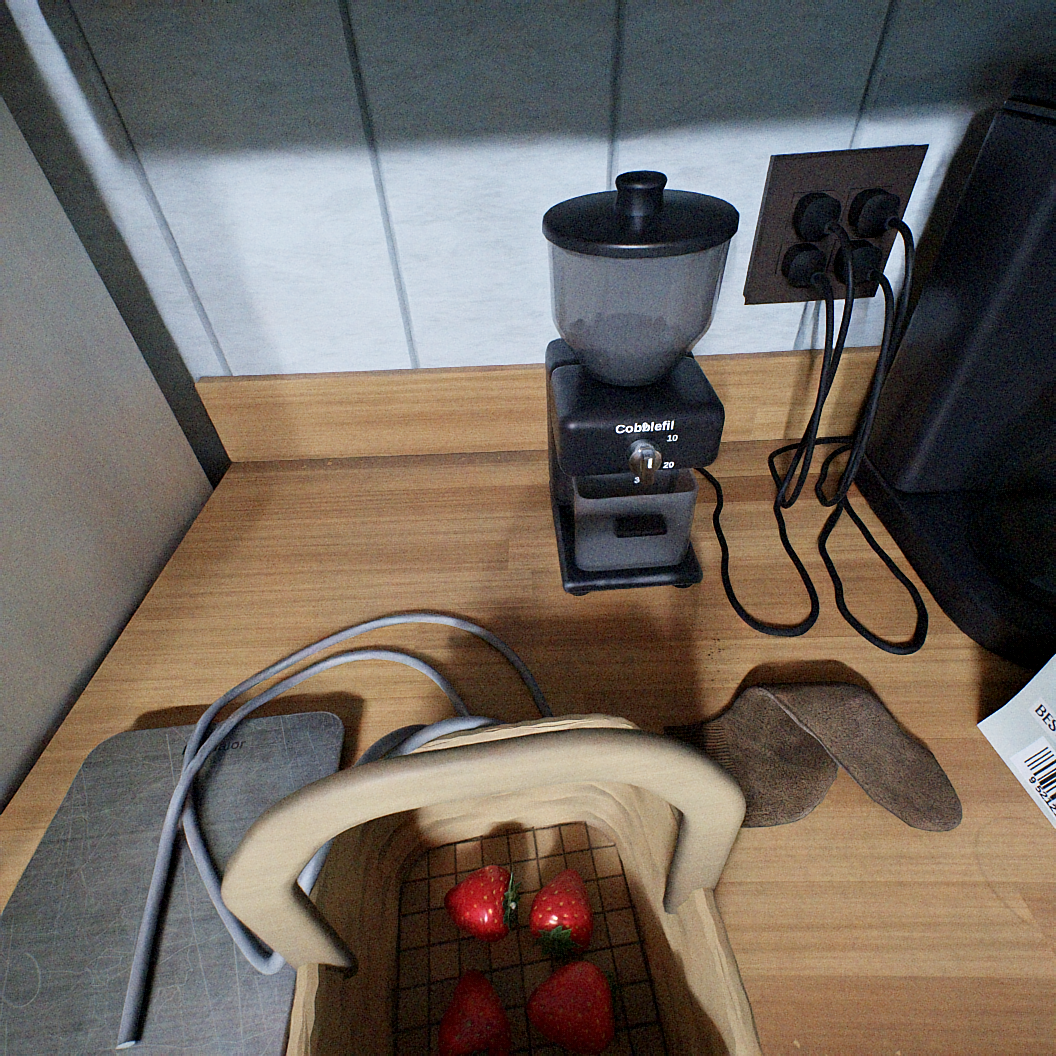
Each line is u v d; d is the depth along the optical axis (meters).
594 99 0.475
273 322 0.594
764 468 0.629
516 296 0.577
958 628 0.465
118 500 0.519
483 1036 0.271
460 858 0.351
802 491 0.597
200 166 0.505
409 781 0.160
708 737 0.398
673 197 0.401
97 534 0.494
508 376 0.610
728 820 0.212
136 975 0.302
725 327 0.600
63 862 0.350
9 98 0.477
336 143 0.494
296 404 0.631
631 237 0.344
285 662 0.461
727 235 0.354
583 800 0.352
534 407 0.634
